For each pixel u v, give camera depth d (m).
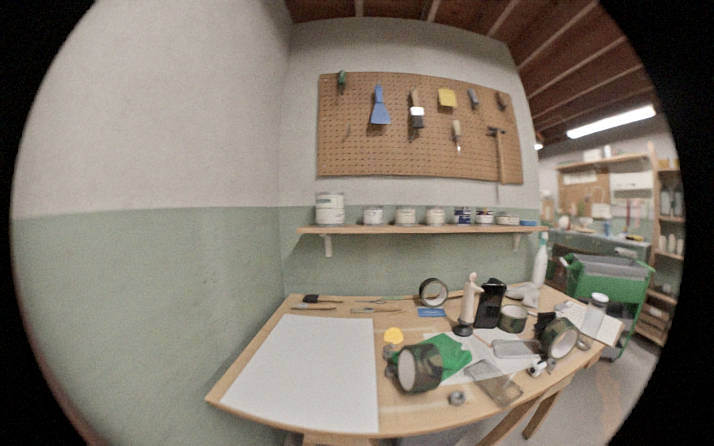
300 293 0.867
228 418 0.319
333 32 0.728
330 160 0.778
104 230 0.141
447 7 0.643
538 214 0.744
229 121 0.441
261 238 0.676
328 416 0.252
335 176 0.806
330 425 0.231
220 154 0.426
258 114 0.594
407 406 0.269
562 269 1.600
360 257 0.831
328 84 0.744
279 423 0.228
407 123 0.740
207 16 0.219
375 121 0.700
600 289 0.557
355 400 0.291
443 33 0.680
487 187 0.760
